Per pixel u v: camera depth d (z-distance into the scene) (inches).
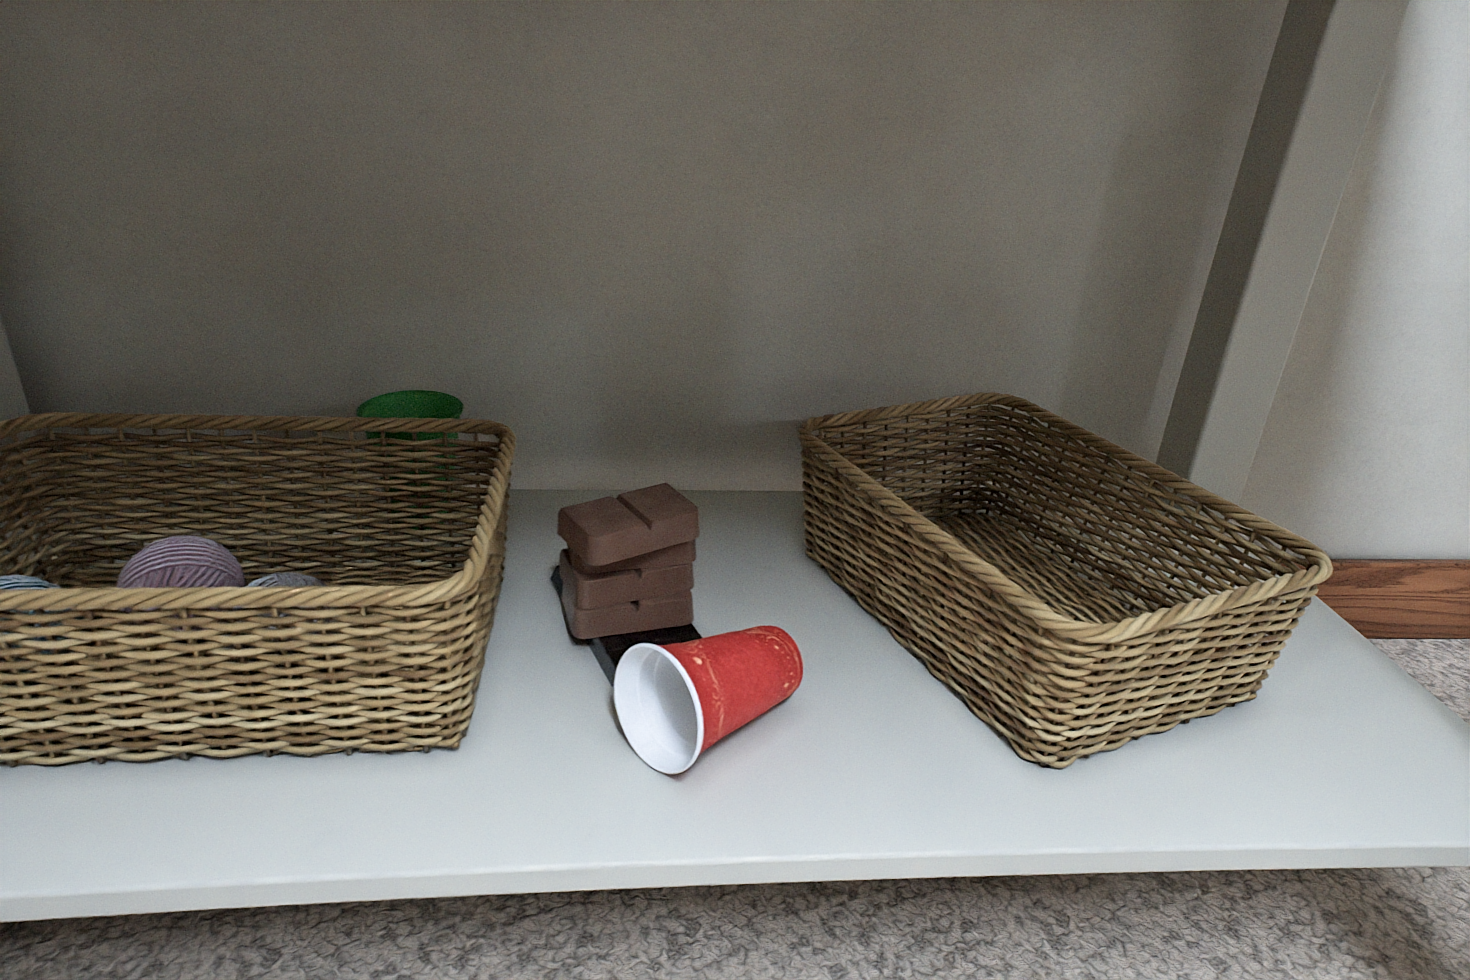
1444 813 23.65
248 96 31.91
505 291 35.45
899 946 29.44
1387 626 45.66
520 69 32.25
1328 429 41.28
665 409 38.09
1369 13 29.57
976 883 31.73
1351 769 24.83
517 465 38.58
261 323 35.18
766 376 37.86
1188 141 35.35
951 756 24.34
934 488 35.11
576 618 26.81
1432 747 25.81
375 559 30.22
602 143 33.49
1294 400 40.51
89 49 30.97
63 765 22.64
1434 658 44.91
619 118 33.19
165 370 35.64
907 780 23.49
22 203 32.76
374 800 22.06
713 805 22.42
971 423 35.00
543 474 38.86
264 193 33.25
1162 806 23.23
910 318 37.35
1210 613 22.82
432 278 35.01
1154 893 31.83
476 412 37.43
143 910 20.03
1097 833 22.33
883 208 35.37
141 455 28.41
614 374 37.25
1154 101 34.62
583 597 26.66
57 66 31.10
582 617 26.73
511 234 34.57
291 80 31.81
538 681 26.12
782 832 21.80
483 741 23.94
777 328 37.03
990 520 35.49
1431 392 40.94
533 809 22.03
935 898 31.10
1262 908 31.59
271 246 34.03
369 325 35.56
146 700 21.72
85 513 28.83
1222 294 34.33
